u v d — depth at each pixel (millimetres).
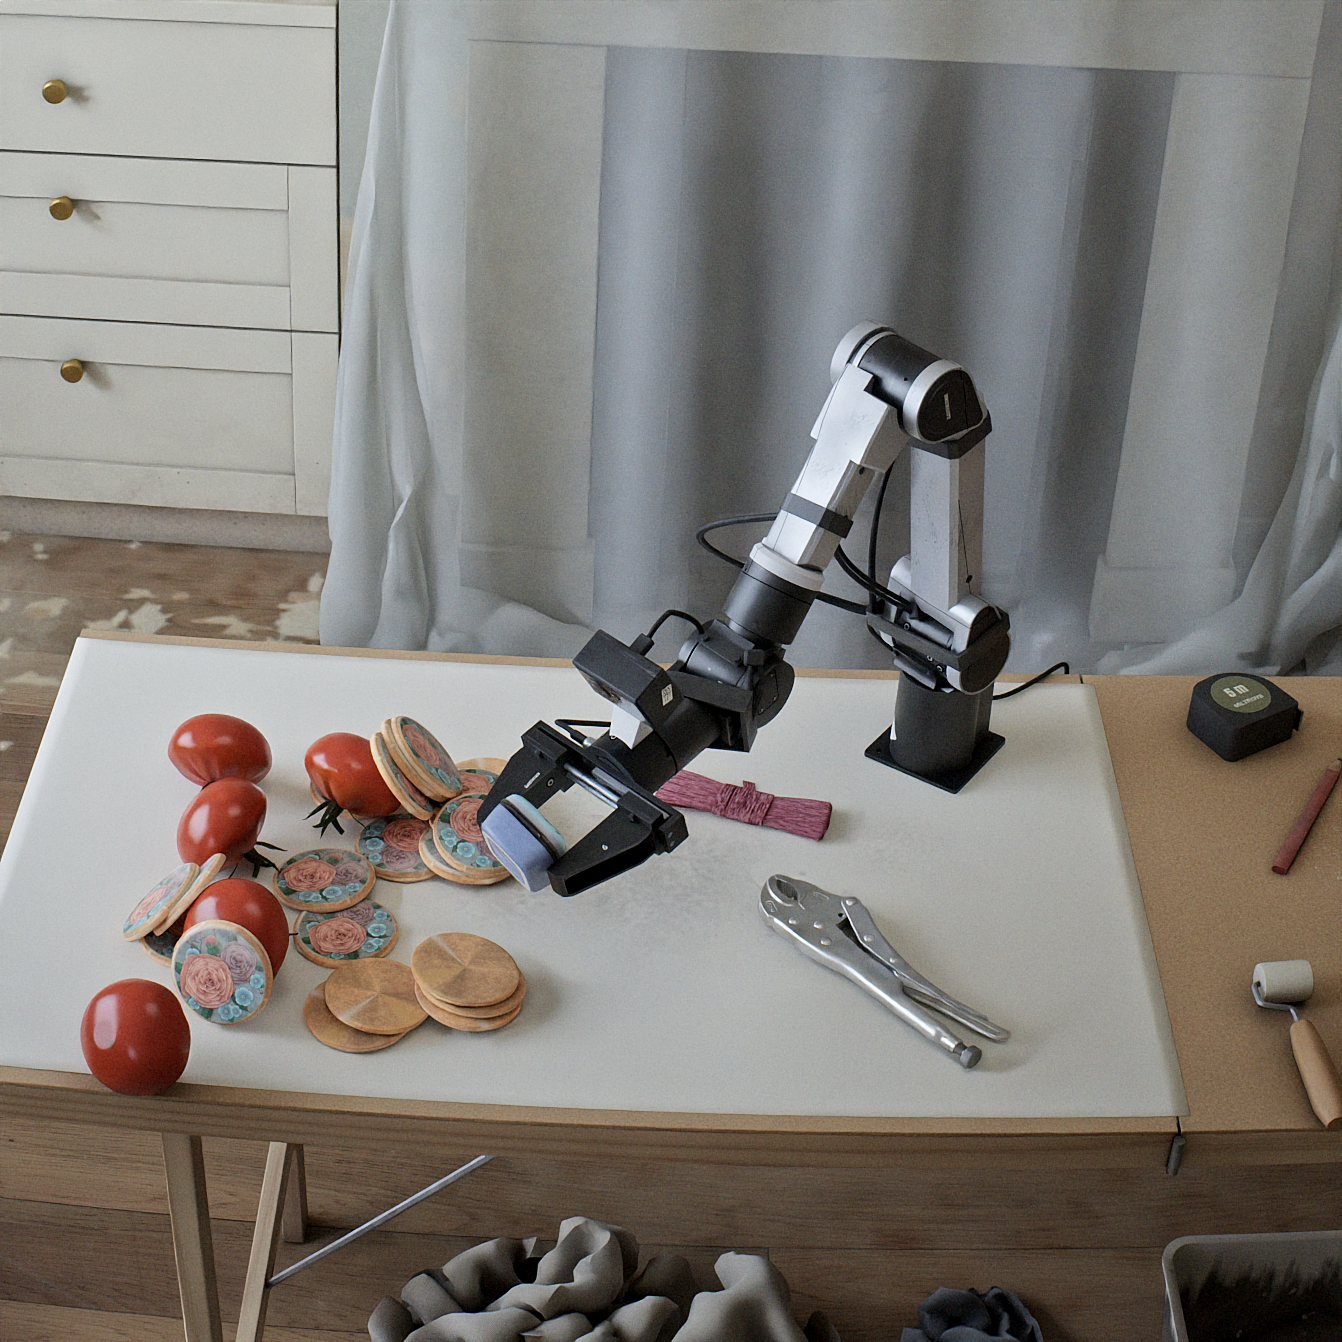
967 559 1945
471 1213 2448
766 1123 1658
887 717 2104
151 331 3377
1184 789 2022
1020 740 2080
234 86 3233
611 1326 2204
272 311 3363
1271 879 1915
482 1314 2172
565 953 1813
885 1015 1764
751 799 1978
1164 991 1793
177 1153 1703
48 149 3270
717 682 1794
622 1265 2274
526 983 1780
